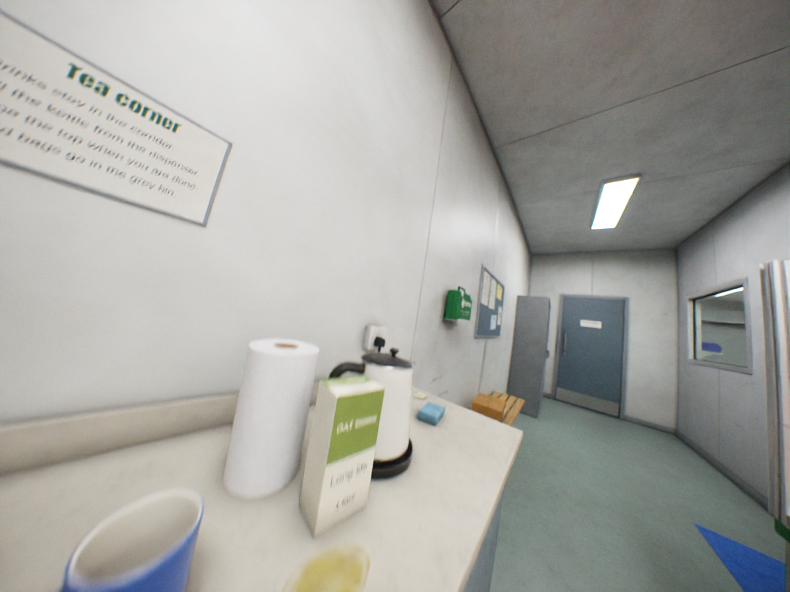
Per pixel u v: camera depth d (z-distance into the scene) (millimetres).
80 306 294
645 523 1219
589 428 2601
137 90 323
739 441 1737
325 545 244
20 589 157
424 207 1051
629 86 1234
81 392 296
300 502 290
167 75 350
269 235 510
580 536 1097
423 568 235
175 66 357
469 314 1334
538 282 4272
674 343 2871
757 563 1010
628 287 3332
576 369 3557
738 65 1021
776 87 1067
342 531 265
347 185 685
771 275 490
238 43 427
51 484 243
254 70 456
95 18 284
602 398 3251
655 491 1524
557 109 1474
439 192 1165
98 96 293
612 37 1036
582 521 1198
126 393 333
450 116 1247
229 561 210
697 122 1339
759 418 1580
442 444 510
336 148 643
